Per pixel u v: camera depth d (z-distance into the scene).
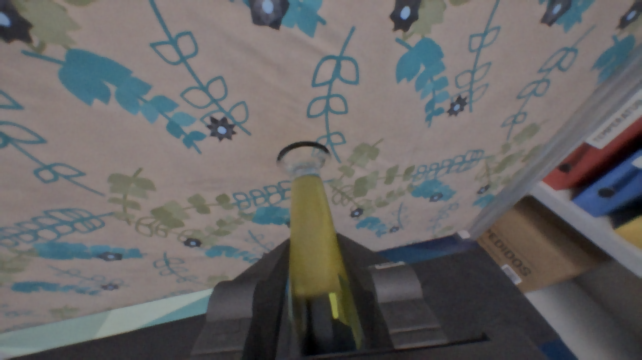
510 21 0.204
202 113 0.199
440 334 0.070
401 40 0.194
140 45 0.154
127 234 0.291
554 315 0.678
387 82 0.220
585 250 0.592
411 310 0.079
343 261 0.144
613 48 0.255
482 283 0.491
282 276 0.132
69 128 0.182
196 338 0.407
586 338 0.632
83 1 0.132
